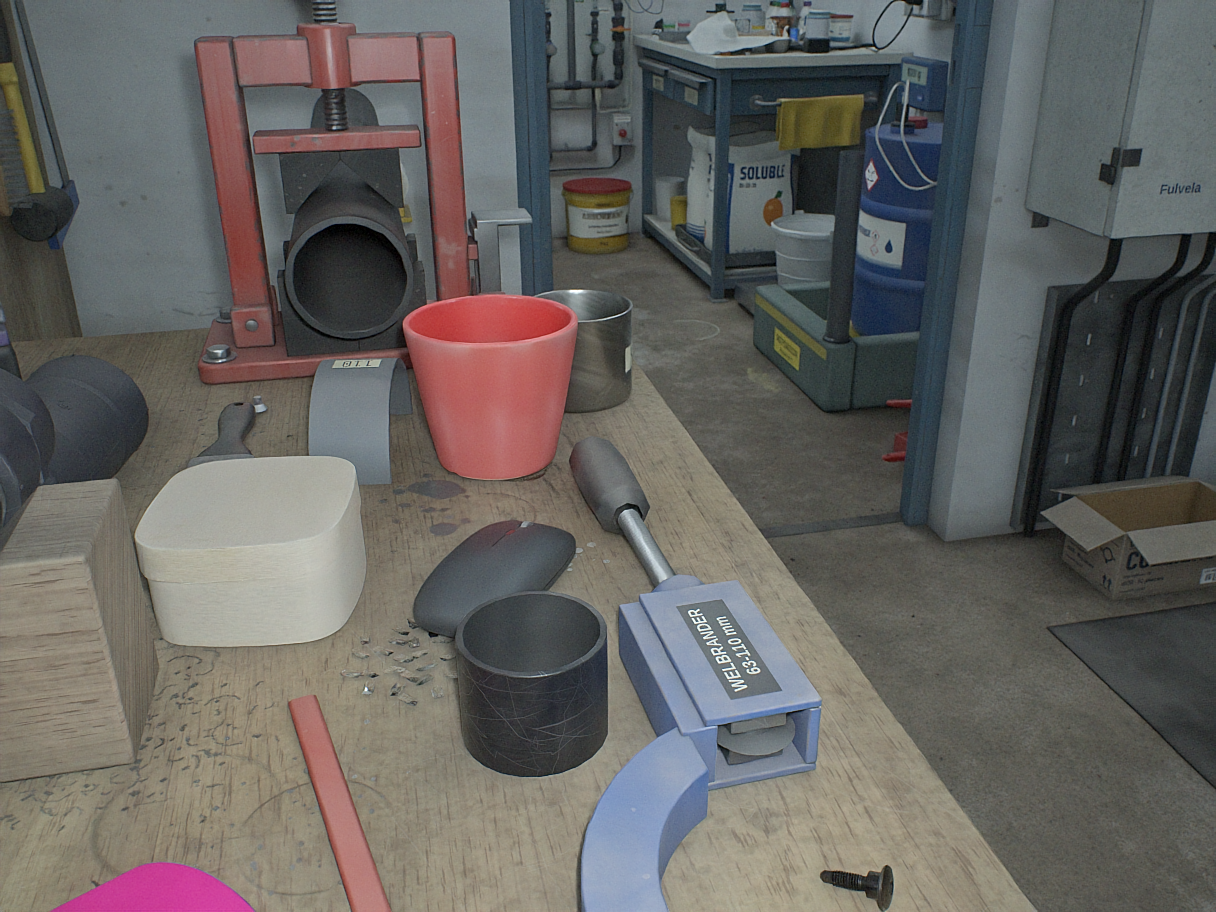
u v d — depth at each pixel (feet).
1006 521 7.781
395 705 1.588
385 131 2.789
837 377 9.748
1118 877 4.913
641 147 15.847
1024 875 4.927
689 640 1.530
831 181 14.835
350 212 2.527
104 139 5.463
